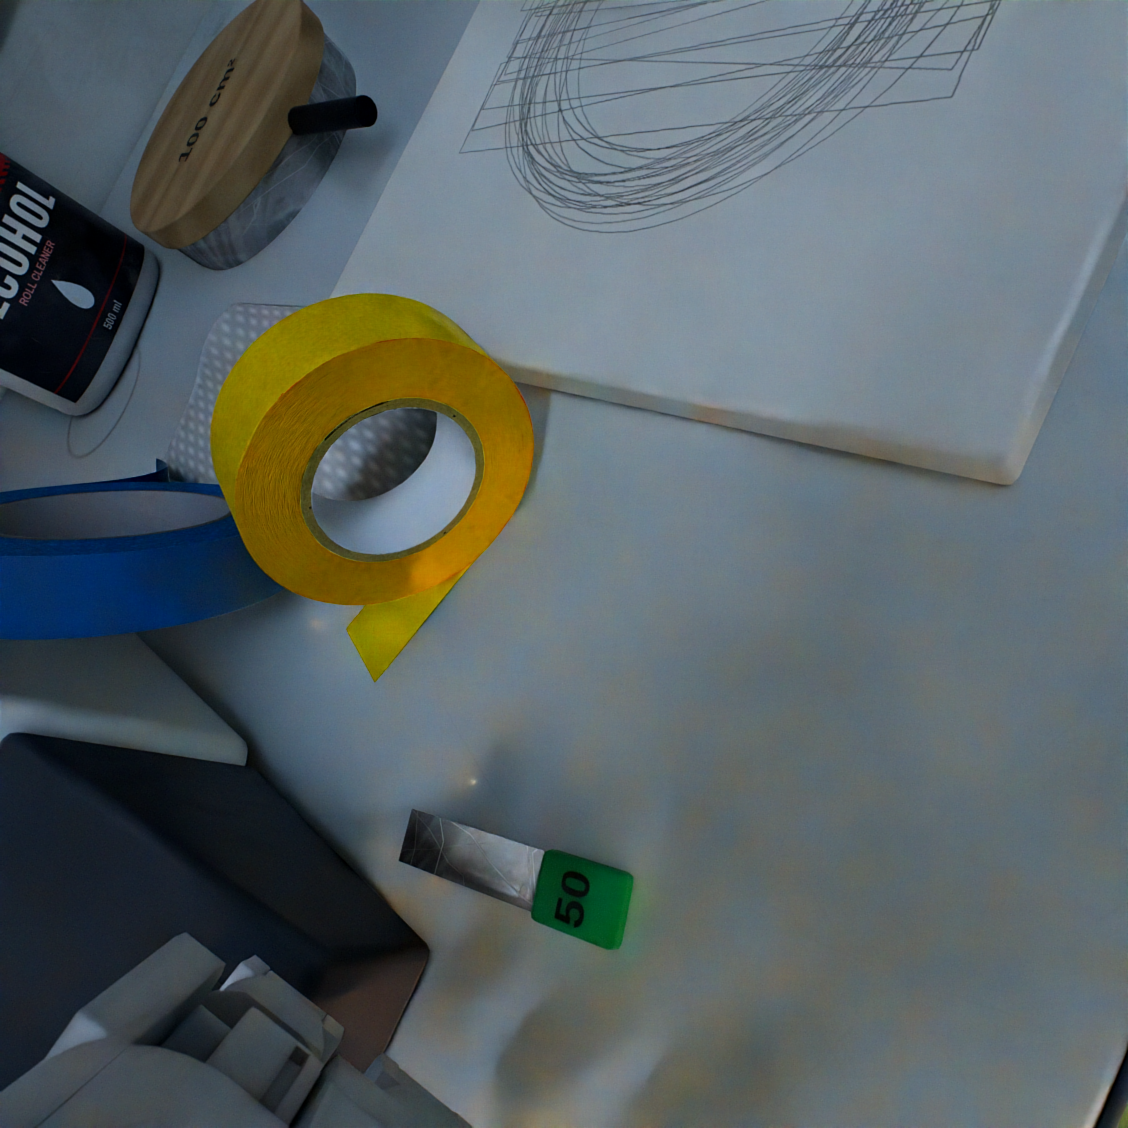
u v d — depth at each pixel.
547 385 0.204
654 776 0.156
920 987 0.120
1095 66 0.138
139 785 0.174
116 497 0.247
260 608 0.254
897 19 0.167
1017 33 0.149
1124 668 0.118
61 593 0.178
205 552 0.193
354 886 0.175
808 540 0.154
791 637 0.149
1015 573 0.131
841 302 0.152
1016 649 0.127
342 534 0.186
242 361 0.163
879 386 0.142
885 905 0.126
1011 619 0.129
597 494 0.188
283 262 0.326
